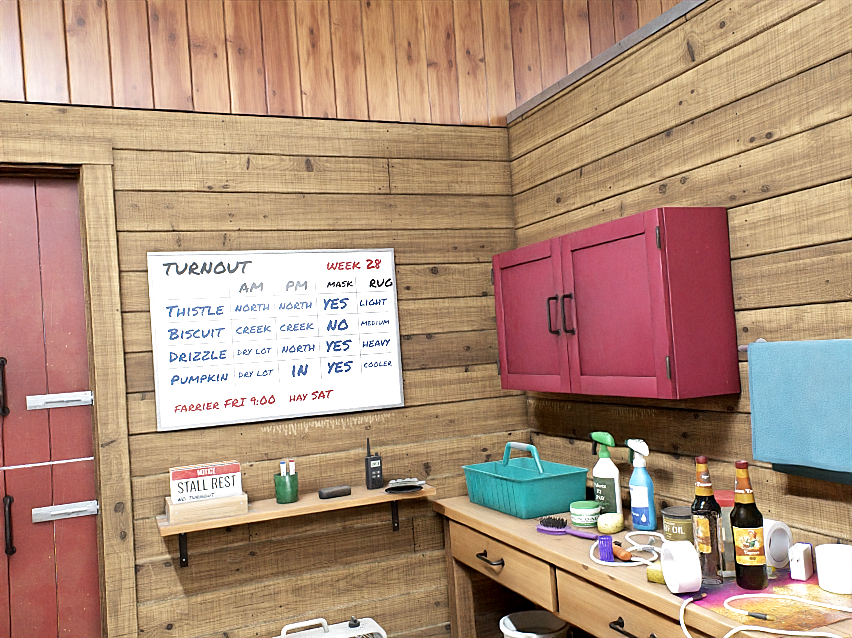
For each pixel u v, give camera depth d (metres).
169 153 2.685
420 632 2.933
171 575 2.616
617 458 2.612
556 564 2.108
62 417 2.603
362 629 2.597
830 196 1.807
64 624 2.576
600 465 2.439
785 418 1.832
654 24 2.322
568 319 2.423
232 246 2.748
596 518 2.359
